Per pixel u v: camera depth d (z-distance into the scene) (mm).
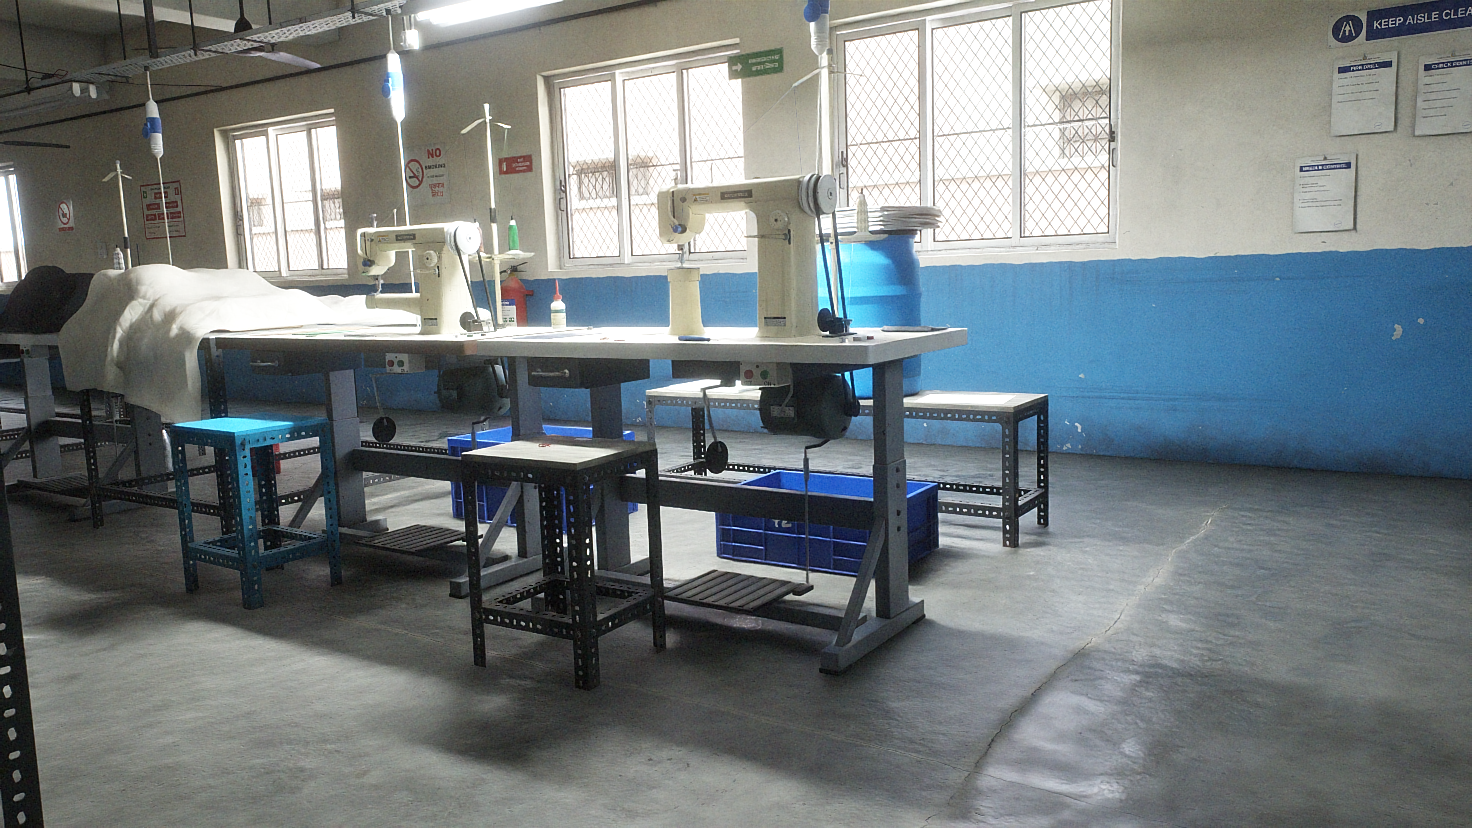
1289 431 4610
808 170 5735
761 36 5793
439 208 7351
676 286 2857
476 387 3430
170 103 8963
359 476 3967
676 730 2222
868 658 2583
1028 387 5214
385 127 7550
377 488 4905
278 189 8585
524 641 2792
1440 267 4249
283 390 8606
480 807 1936
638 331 3114
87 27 9067
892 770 2016
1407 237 4296
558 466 2415
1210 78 4611
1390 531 3566
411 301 3436
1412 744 2063
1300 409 4576
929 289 5435
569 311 6809
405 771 2089
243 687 2558
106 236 9787
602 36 6391
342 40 7683
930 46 5450
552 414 7004
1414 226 4279
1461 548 3347
